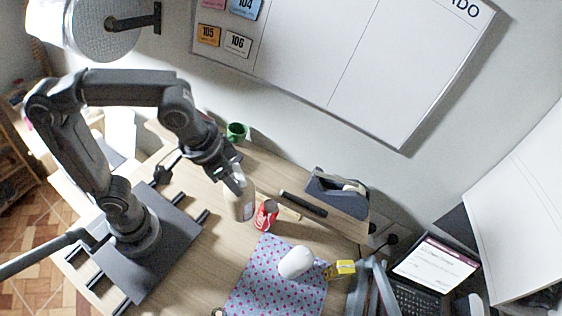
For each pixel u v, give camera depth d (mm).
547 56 194
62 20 306
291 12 371
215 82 568
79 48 353
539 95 238
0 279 156
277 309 500
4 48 684
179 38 517
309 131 548
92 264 424
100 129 985
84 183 276
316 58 414
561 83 198
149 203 581
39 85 170
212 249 575
